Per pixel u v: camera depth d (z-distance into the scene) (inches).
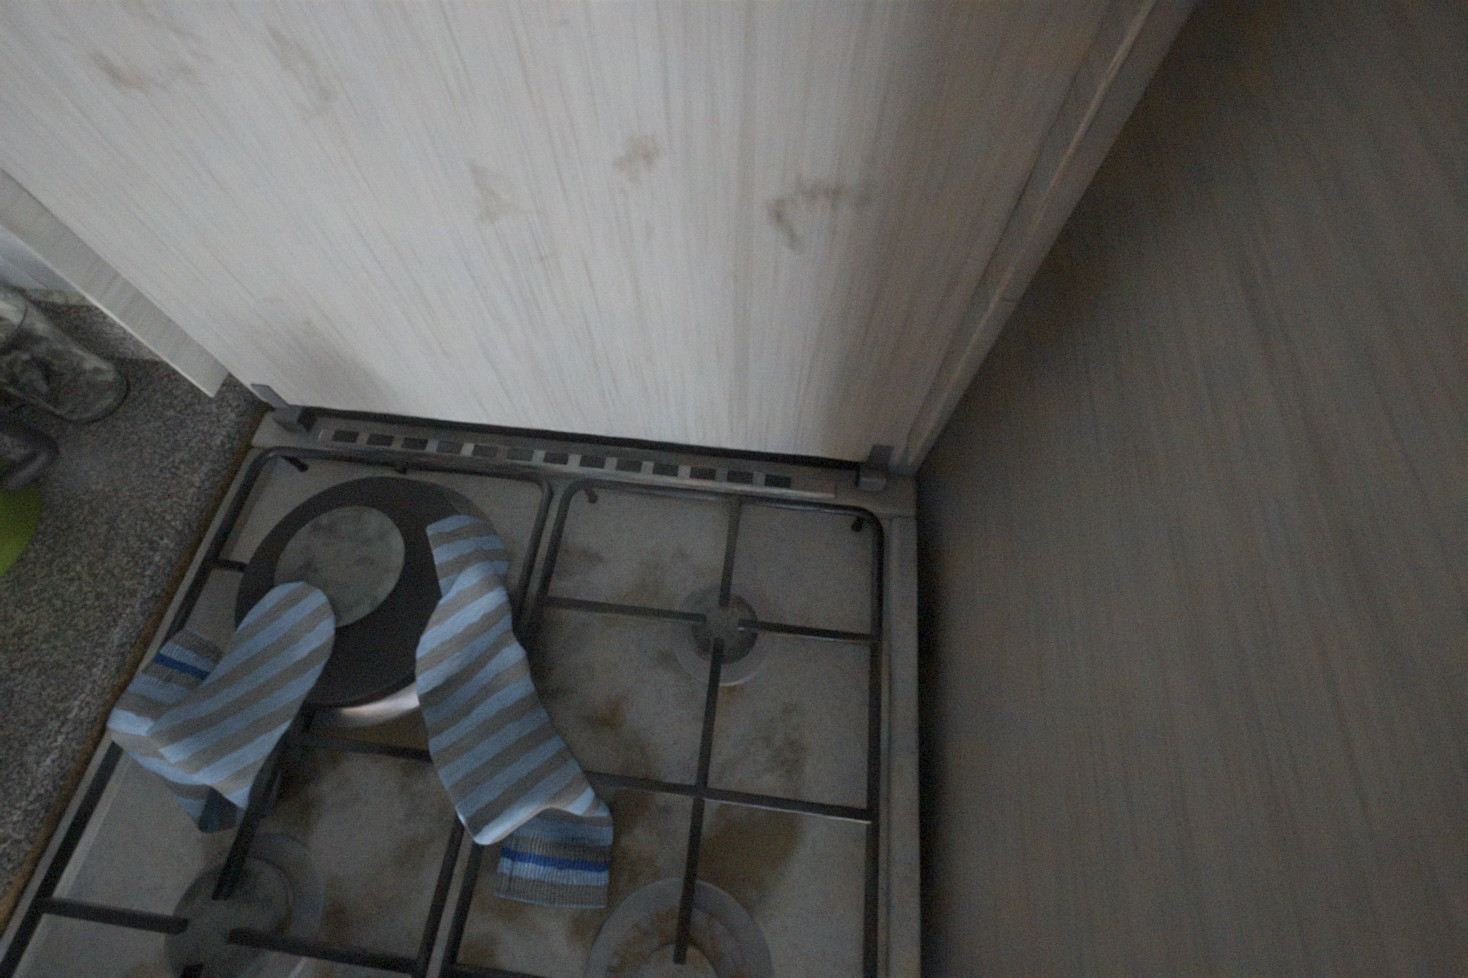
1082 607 11.06
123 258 15.61
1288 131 7.50
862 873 16.56
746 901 16.32
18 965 15.00
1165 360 9.42
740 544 20.58
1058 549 12.17
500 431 25.89
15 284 20.58
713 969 15.11
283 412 21.36
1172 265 9.49
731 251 13.02
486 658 17.68
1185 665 8.31
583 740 18.10
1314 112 7.15
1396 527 5.74
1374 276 6.21
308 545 18.85
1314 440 6.70
